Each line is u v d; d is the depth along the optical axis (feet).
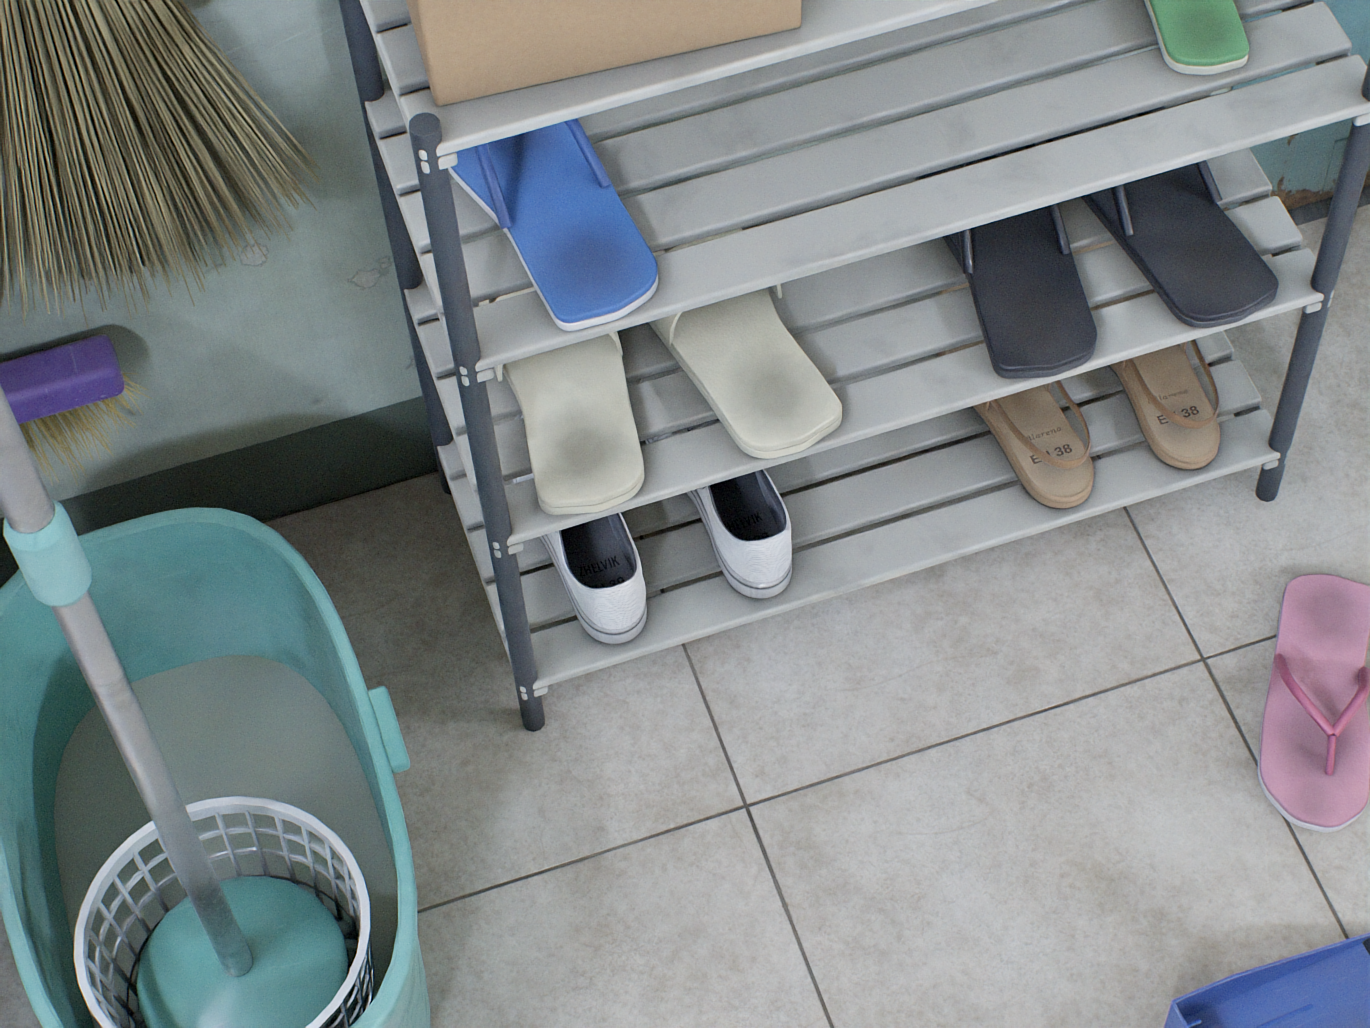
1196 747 6.855
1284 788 6.725
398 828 5.913
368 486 7.389
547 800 6.840
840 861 6.712
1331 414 7.421
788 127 5.902
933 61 5.996
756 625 7.108
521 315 5.636
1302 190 7.739
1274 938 6.552
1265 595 7.101
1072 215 6.635
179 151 5.828
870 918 6.622
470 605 7.178
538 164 5.805
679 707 6.978
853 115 5.915
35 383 6.317
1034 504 6.998
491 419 5.777
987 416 7.100
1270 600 7.091
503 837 6.786
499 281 5.689
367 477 7.352
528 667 6.671
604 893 6.687
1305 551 7.173
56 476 6.890
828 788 6.829
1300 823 6.699
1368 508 7.242
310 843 6.058
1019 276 6.472
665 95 5.969
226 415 6.917
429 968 6.592
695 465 6.256
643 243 5.670
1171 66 5.949
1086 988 6.497
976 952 6.561
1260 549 7.182
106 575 6.473
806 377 6.314
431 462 7.395
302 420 7.042
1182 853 6.689
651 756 6.900
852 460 7.098
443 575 7.234
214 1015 5.935
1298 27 6.012
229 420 6.939
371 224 6.490
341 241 6.505
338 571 7.254
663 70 5.064
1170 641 7.033
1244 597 7.100
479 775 6.888
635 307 5.626
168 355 6.641
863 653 7.048
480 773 6.891
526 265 5.667
